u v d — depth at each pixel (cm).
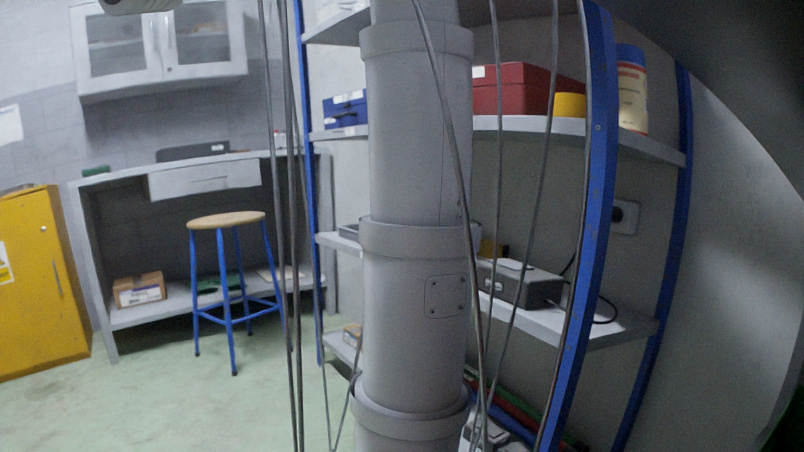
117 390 183.2
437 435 55.2
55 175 195.6
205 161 170.7
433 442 56.7
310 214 149.8
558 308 79.2
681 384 74.8
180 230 237.6
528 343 118.5
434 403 54.4
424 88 34.3
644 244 73.4
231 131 215.4
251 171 179.7
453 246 42.7
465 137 37.9
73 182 155.9
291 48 184.9
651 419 84.8
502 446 105.8
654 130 58.2
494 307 82.7
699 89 41.5
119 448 147.2
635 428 90.0
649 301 77.2
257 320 236.9
